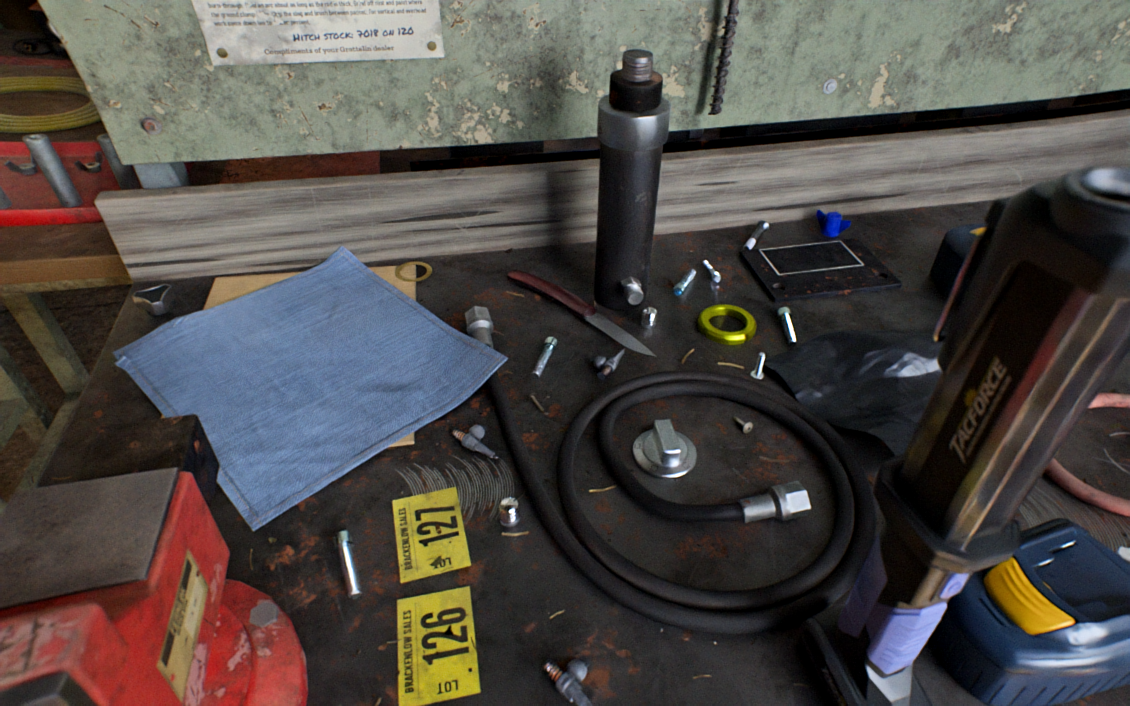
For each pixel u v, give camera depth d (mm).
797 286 803
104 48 667
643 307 777
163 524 404
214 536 466
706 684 463
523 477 576
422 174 792
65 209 886
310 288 781
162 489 420
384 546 537
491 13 714
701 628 483
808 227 918
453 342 711
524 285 797
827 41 808
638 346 713
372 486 580
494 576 519
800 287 801
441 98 755
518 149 990
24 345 2027
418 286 799
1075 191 244
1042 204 255
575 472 594
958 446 315
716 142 1043
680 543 543
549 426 635
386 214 800
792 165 875
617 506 568
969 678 456
